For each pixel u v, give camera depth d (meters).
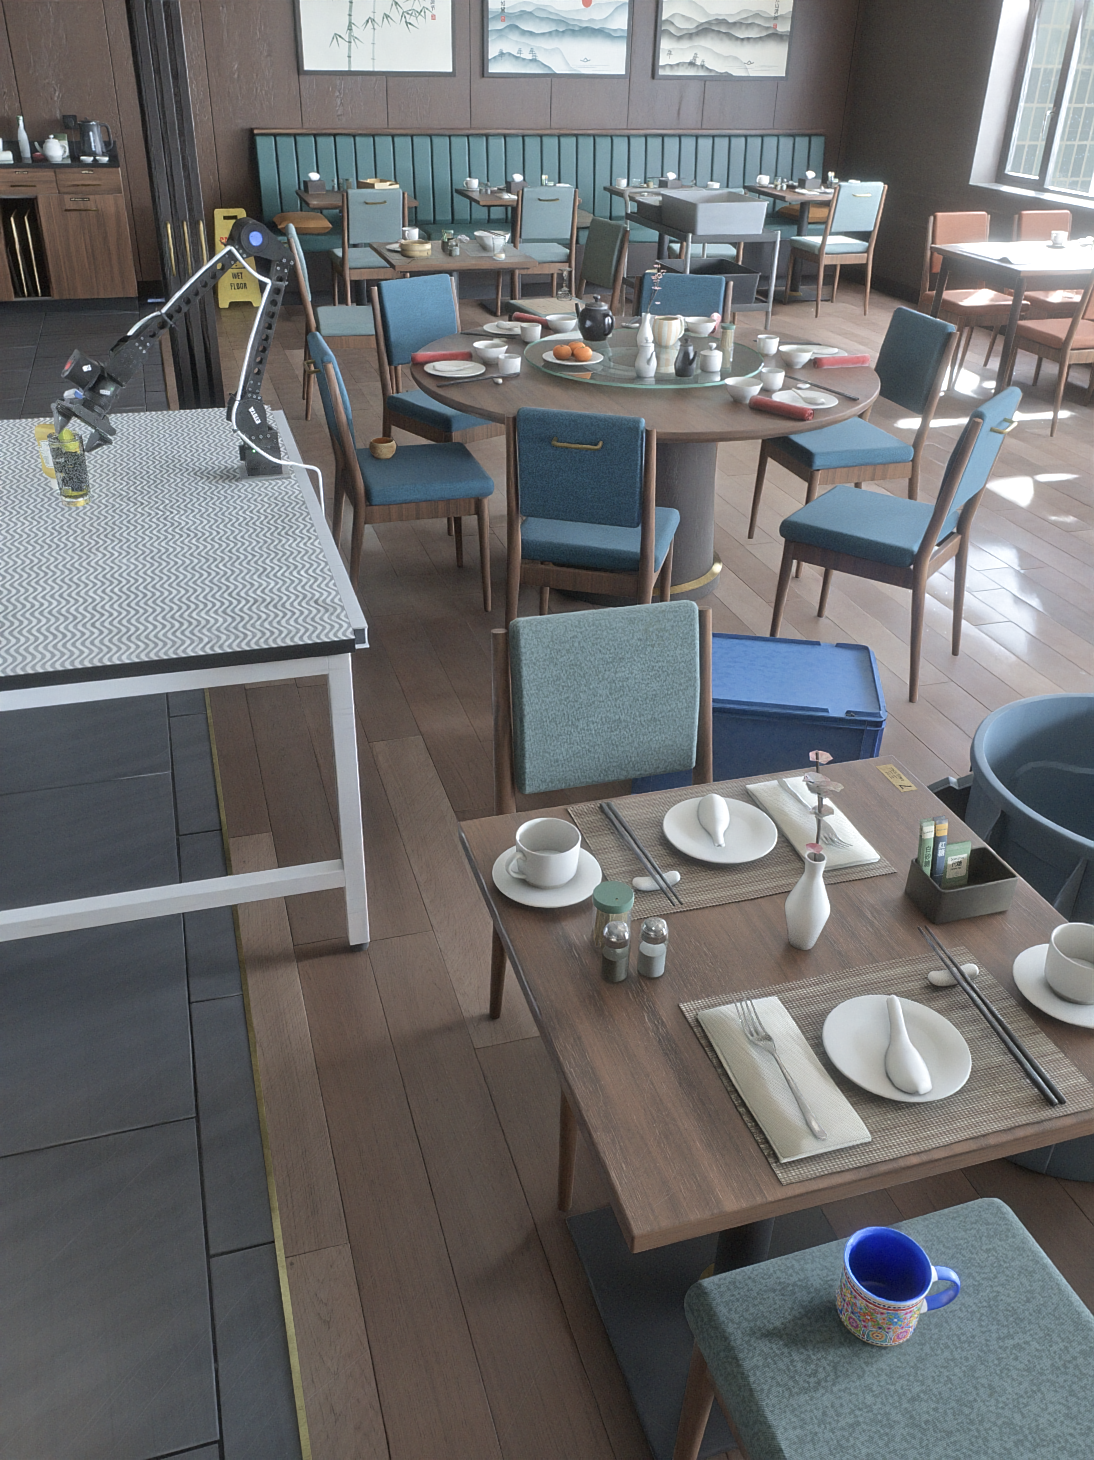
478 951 2.567
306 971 2.502
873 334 7.978
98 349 7.174
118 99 7.925
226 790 3.085
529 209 7.474
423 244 5.723
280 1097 2.207
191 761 3.205
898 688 3.644
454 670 3.687
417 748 3.284
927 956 1.449
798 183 8.653
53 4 7.572
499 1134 2.144
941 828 1.518
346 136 8.352
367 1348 1.792
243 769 3.173
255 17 7.921
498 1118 2.176
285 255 2.703
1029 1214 2.020
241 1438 1.675
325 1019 2.383
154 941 2.575
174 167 3.856
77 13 7.631
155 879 2.762
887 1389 1.275
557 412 3.059
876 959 1.446
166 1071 2.256
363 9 8.052
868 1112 1.237
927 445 5.828
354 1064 2.281
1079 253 6.090
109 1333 1.804
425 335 4.719
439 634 3.903
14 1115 2.159
